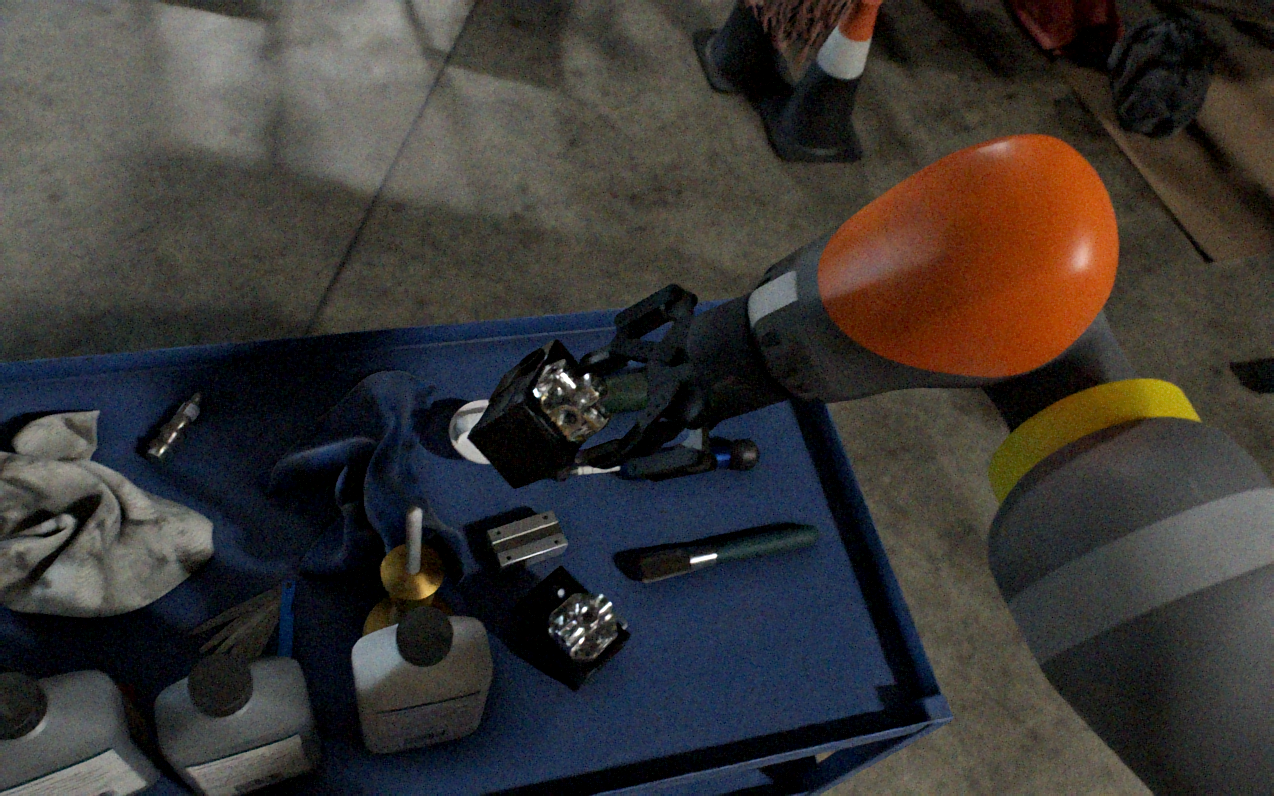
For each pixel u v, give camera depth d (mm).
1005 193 515
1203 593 436
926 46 3010
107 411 1021
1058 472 496
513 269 2304
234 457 1019
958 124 2846
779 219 2531
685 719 958
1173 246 2732
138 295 2099
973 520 2162
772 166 2627
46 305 2050
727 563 1051
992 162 525
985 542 2138
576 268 2337
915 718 984
